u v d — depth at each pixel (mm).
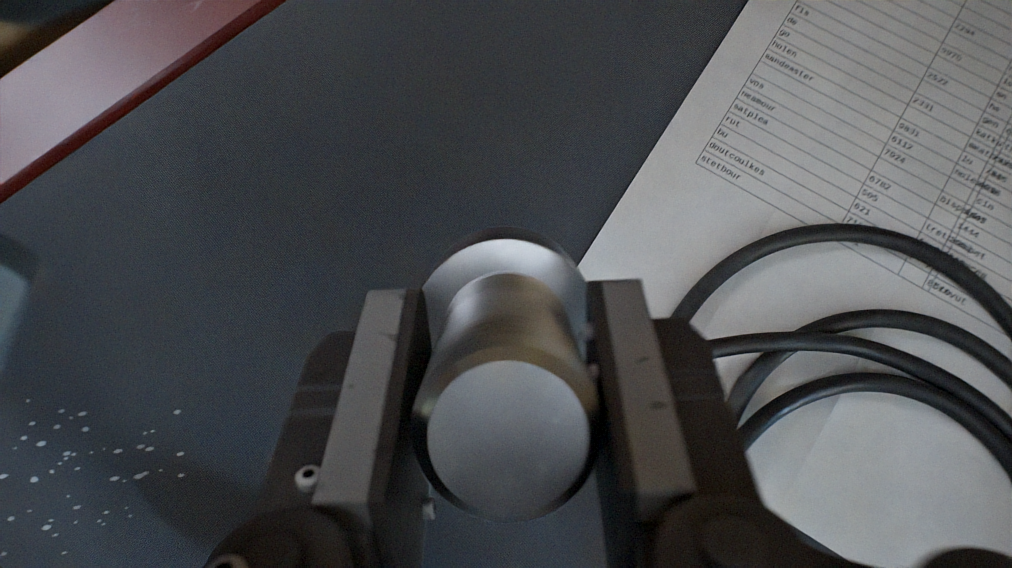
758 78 316
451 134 312
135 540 272
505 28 325
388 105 316
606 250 297
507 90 317
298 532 67
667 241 297
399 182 307
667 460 72
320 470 74
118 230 303
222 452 279
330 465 74
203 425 282
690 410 83
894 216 299
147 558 270
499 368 77
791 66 317
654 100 315
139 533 272
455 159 309
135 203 306
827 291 291
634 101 315
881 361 277
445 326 102
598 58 320
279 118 315
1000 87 313
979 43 318
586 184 305
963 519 268
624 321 90
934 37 319
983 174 303
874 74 315
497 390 77
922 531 267
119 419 283
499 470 79
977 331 286
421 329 98
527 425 78
